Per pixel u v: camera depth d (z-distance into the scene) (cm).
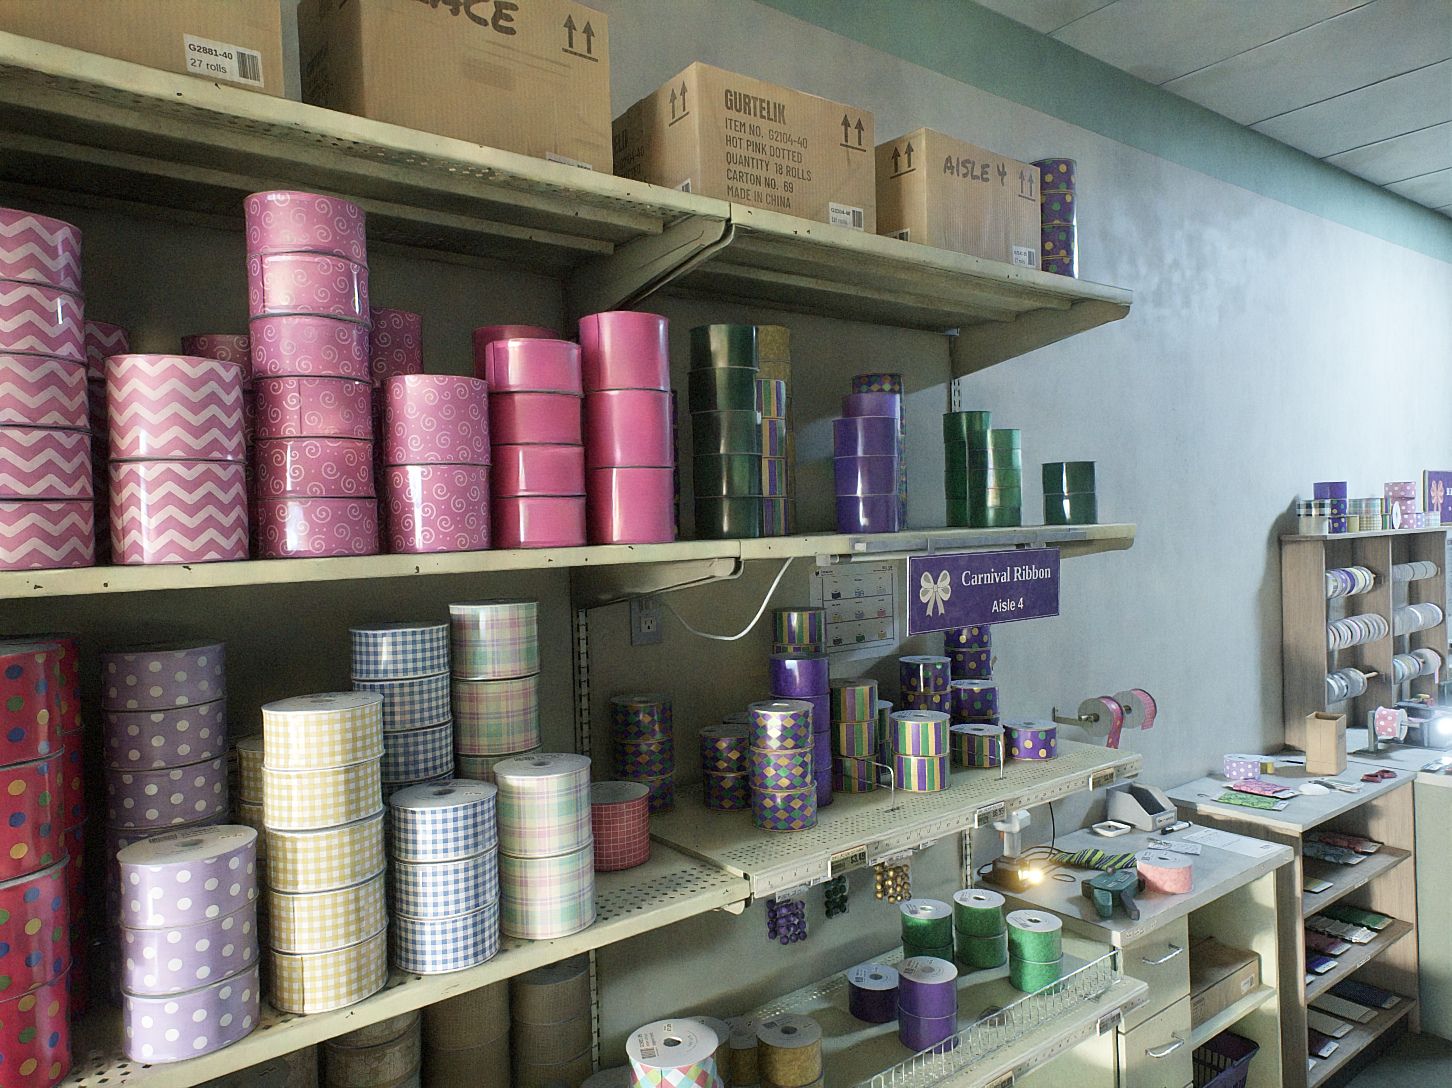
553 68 140.4
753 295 205.2
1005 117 279.0
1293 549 380.0
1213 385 352.5
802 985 213.9
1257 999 276.6
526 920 126.6
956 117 266.0
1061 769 199.0
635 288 160.5
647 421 134.2
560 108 141.1
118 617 136.4
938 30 261.2
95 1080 98.2
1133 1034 234.0
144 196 134.9
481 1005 152.7
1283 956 300.3
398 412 116.8
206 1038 102.0
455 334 165.6
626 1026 186.5
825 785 177.5
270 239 108.4
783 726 163.0
